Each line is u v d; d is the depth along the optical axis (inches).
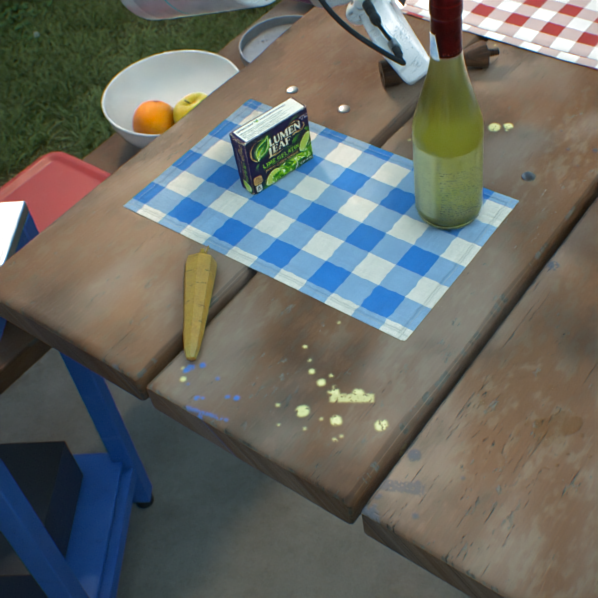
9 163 92.42
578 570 29.39
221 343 36.67
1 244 45.40
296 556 63.21
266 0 37.95
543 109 44.40
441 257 38.63
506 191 40.93
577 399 33.56
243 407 34.57
